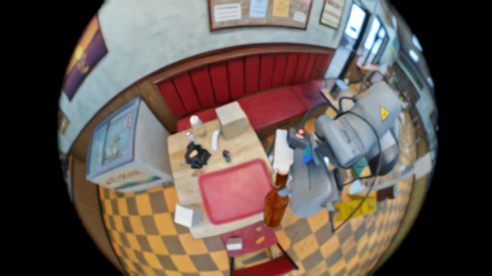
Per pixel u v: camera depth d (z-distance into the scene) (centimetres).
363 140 13.3
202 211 55.7
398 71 282.7
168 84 86.2
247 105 130.5
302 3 64.3
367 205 72.7
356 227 89.1
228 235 69.1
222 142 77.4
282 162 78.3
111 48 33.4
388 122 10.2
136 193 109.8
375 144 15.6
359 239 74.0
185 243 88.7
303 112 130.9
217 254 86.3
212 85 109.6
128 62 54.8
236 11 64.3
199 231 49.1
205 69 92.5
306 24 87.1
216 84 109.5
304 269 68.5
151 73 76.8
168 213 106.3
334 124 14.4
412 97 213.8
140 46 52.4
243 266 78.5
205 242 93.8
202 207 56.9
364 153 14.0
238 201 59.9
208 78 100.9
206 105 124.2
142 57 60.7
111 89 58.1
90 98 41.1
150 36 51.6
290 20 81.6
